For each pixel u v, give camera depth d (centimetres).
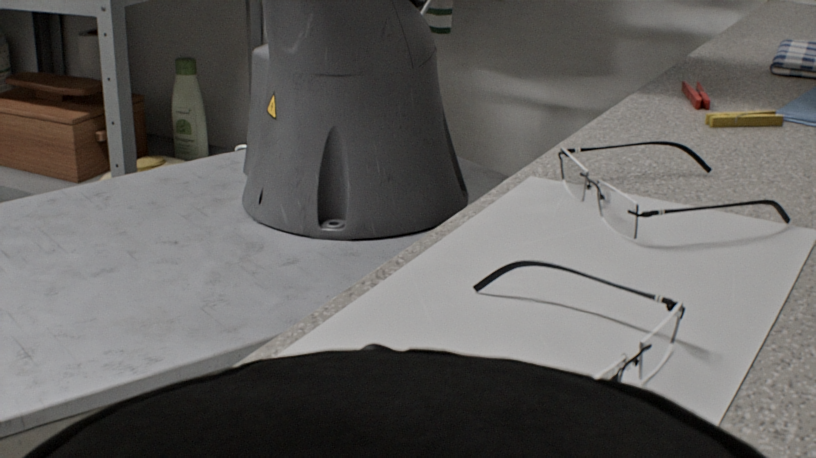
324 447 22.4
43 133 202.1
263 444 22.7
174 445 23.1
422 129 107.0
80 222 111.4
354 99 103.5
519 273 64.3
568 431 23.5
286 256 102.4
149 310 92.0
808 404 49.8
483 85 186.8
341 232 105.5
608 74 173.7
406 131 105.7
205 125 209.1
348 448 22.4
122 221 111.5
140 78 229.7
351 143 104.5
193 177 124.0
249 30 207.2
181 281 97.5
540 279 63.5
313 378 26.7
